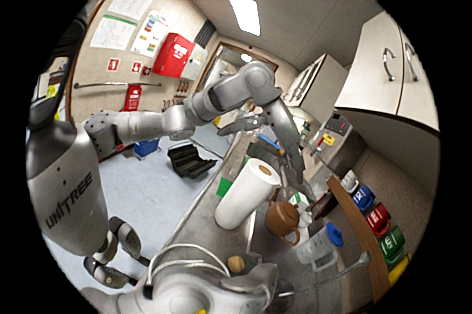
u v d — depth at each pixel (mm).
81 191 91
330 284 182
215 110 203
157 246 774
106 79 646
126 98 1017
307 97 839
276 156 1303
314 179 732
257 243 360
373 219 177
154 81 1300
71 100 357
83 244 71
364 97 205
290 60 1560
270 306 152
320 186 637
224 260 268
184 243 264
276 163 1195
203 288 58
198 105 205
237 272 231
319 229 447
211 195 464
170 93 1763
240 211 320
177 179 1572
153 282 135
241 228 392
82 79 381
